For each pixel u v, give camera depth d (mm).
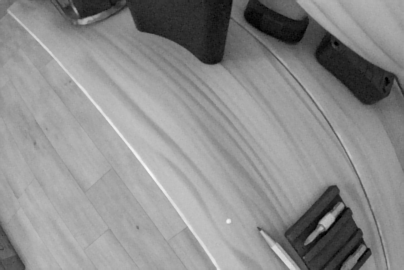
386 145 111
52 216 989
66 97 845
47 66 811
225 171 147
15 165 962
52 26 131
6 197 1012
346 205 135
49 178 948
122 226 945
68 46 137
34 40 770
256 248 156
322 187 136
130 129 150
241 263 160
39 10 124
